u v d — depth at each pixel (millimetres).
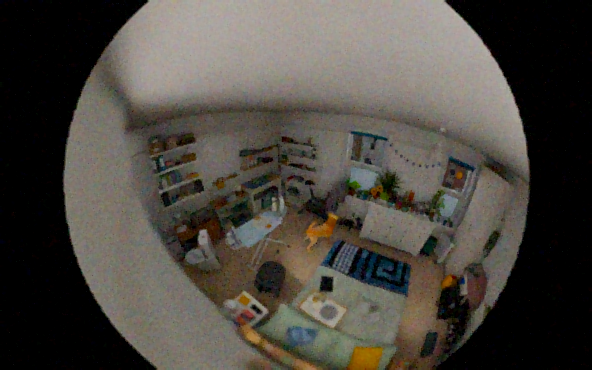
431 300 1168
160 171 1687
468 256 994
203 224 2361
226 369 84
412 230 2238
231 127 2822
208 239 2004
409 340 671
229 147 2937
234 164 3173
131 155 1221
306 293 1438
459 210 1838
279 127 4050
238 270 2193
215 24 110
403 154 2448
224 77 431
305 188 4179
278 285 1669
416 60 163
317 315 1140
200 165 2476
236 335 530
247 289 1870
